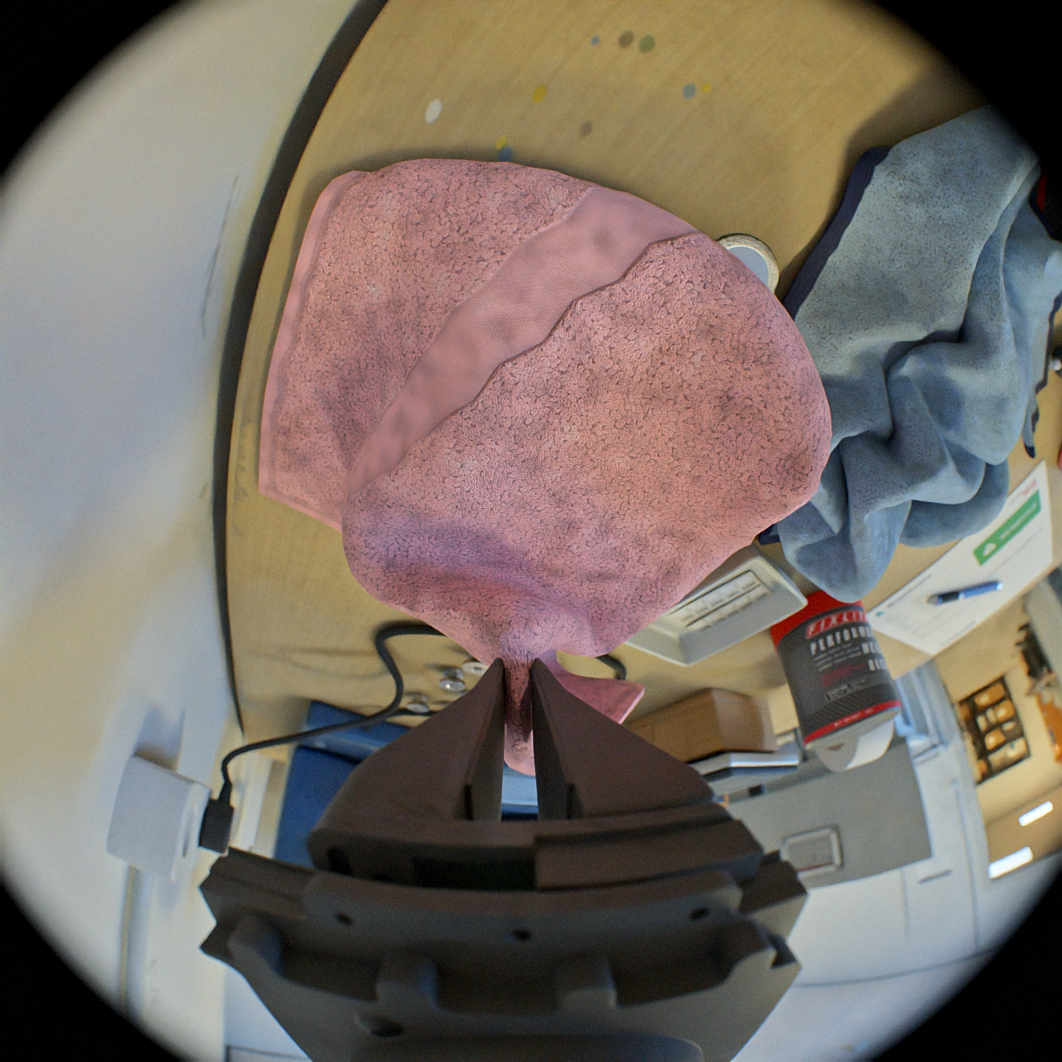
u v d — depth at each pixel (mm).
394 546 146
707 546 141
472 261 88
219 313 125
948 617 291
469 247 86
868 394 123
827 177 79
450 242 87
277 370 132
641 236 82
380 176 80
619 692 200
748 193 89
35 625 65
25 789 51
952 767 1726
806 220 91
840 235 90
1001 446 92
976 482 112
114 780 126
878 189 70
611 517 141
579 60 65
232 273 117
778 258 103
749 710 373
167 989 146
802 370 88
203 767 379
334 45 65
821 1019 969
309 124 93
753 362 91
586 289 90
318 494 177
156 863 120
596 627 155
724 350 93
